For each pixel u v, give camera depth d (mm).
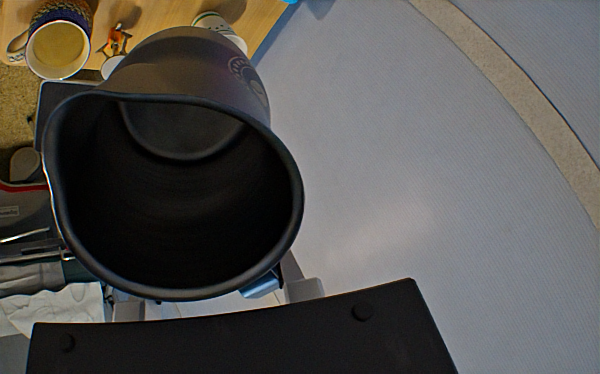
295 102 556
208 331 79
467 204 378
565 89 286
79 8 255
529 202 326
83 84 866
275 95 589
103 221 100
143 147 172
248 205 137
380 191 460
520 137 329
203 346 75
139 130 168
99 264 86
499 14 324
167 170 176
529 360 320
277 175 118
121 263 97
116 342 71
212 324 80
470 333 378
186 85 80
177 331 77
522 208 332
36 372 56
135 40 396
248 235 125
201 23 410
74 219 78
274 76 588
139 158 165
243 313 84
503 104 338
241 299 715
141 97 59
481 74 351
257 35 527
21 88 850
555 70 291
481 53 346
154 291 101
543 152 312
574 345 281
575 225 289
